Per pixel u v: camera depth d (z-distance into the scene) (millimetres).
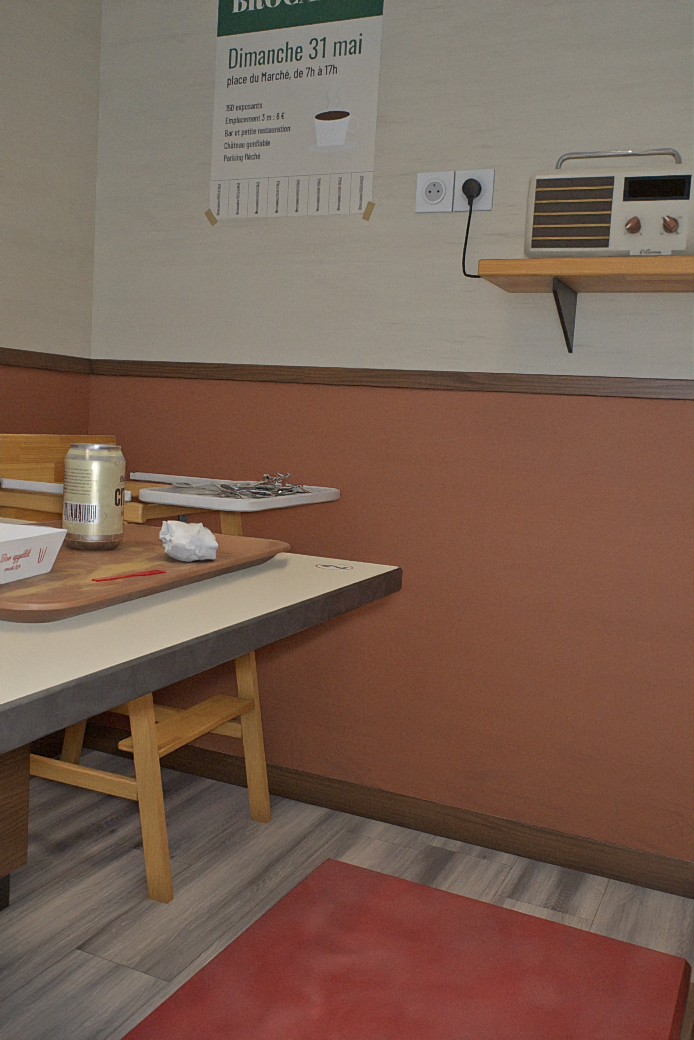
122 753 2442
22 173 2137
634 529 1873
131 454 2373
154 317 2318
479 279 1972
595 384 1874
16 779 1623
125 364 2348
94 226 2373
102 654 616
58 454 2000
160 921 1673
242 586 889
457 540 2028
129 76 2302
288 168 2138
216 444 2266
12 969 1506
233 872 1868
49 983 1476
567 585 1936
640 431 1856
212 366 2243
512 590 1985
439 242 2003
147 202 2304
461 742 2055
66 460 1024
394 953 775
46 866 1847
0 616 682
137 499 2374
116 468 1028
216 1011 686
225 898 1766
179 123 2251
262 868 1892
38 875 1810
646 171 1659
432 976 746
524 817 2007
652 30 1799
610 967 774
